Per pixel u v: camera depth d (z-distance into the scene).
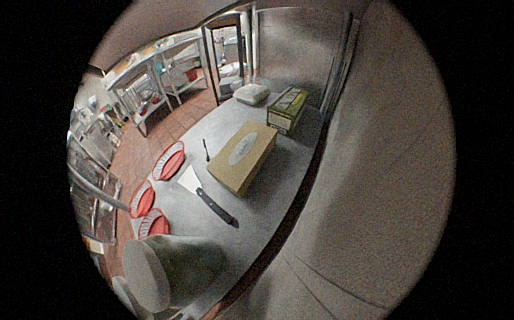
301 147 0.465
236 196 0.351
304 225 0.244
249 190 0.364
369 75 0.127
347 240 0.073
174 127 0.929
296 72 0.592
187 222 0.284
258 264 0.344
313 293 0.050
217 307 0.180
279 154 0.445
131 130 1.110
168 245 0.094
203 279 0.099
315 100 0.664
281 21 0.339
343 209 0.120
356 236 0.064
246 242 0.268
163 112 1.211
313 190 0.365
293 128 0.475
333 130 0.453
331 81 0.434
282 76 0.675
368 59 0.123
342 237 0.084
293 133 0.512
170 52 0.758
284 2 0.187
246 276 0.323
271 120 0.478
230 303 0.163
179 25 0.130
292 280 0.102
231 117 0.586
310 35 0.341
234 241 0.267
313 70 0.513
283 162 0.424
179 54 2.396
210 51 2.669
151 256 0.052
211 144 0.477
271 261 0.266
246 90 0.632
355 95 0.226
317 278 0.067
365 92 0.151
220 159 0.348
